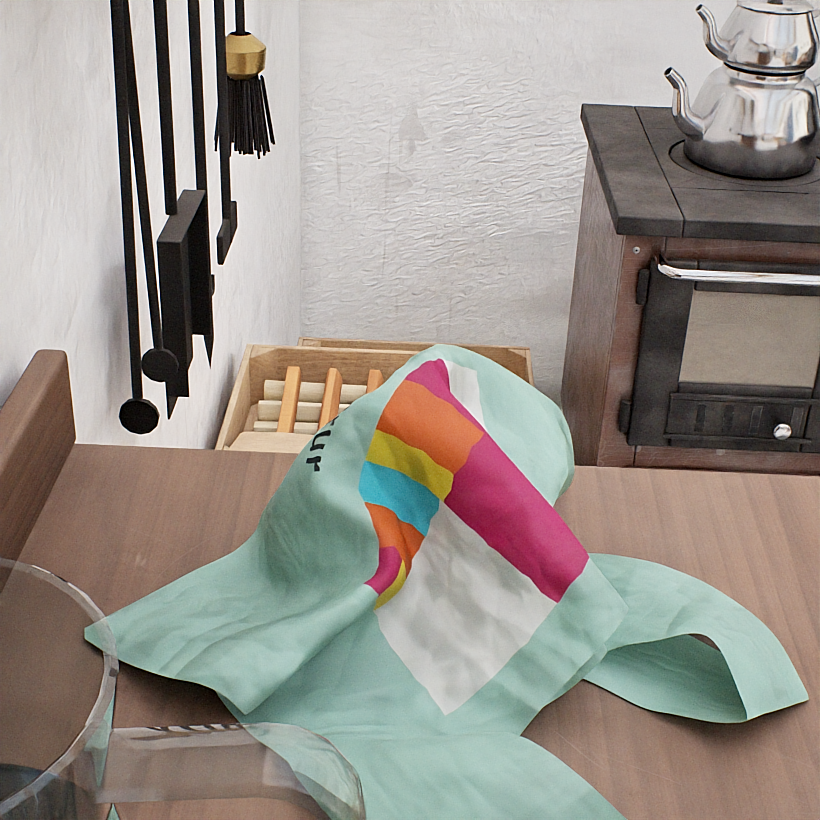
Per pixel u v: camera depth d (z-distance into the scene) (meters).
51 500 0.679
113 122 0.898
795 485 0.721
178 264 0.862
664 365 1.629
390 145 2.256
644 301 1.587
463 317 2.421
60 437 0.695
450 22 2.146
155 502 0.681
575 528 0.675
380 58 2.179
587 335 1.872
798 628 0.610
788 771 0.528
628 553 0.658
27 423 0.636
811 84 1.658
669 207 1.563
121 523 0.663
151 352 0.869
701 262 1.561
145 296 1.026
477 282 2.384
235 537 0.657
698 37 2.150
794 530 0.682
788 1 1.609
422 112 2.225
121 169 0.737
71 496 0.683
